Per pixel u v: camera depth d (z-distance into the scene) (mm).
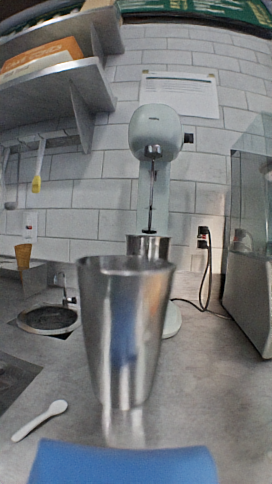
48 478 63
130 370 163
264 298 279
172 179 580
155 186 459
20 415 131
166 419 160
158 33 532
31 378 195
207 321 426
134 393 170
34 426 120
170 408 177
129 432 140
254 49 494
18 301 445
